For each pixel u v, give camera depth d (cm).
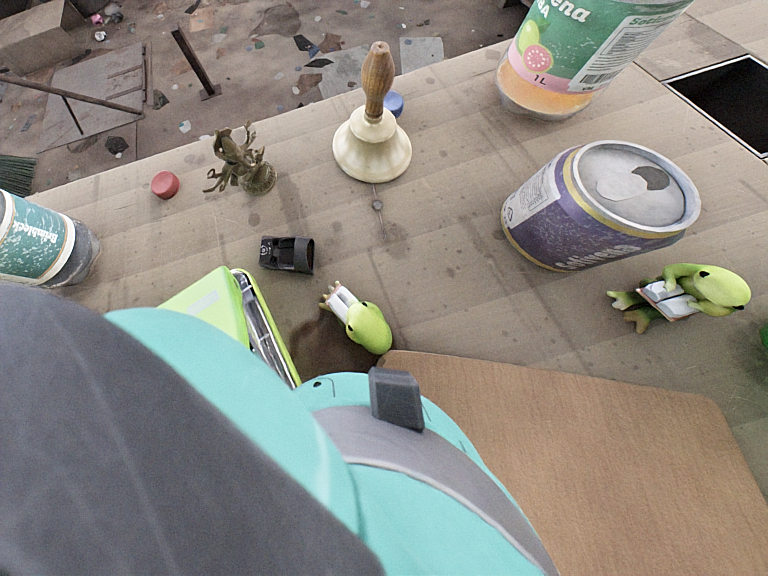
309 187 36.0
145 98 152.2
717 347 23.0
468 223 30.6
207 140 42.6
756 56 33.2
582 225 20.2
